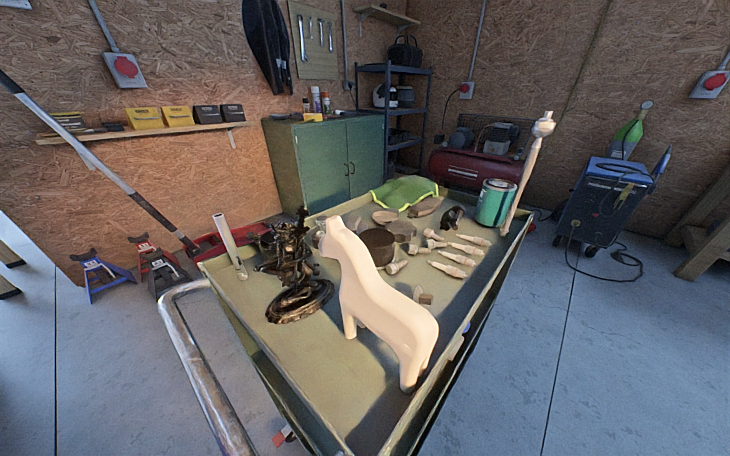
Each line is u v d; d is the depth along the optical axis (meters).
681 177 1.754
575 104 1.962
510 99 2.236
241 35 1.535
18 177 1.104
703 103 1.564
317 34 1.884
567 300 1.384
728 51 1.433
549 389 0.971
